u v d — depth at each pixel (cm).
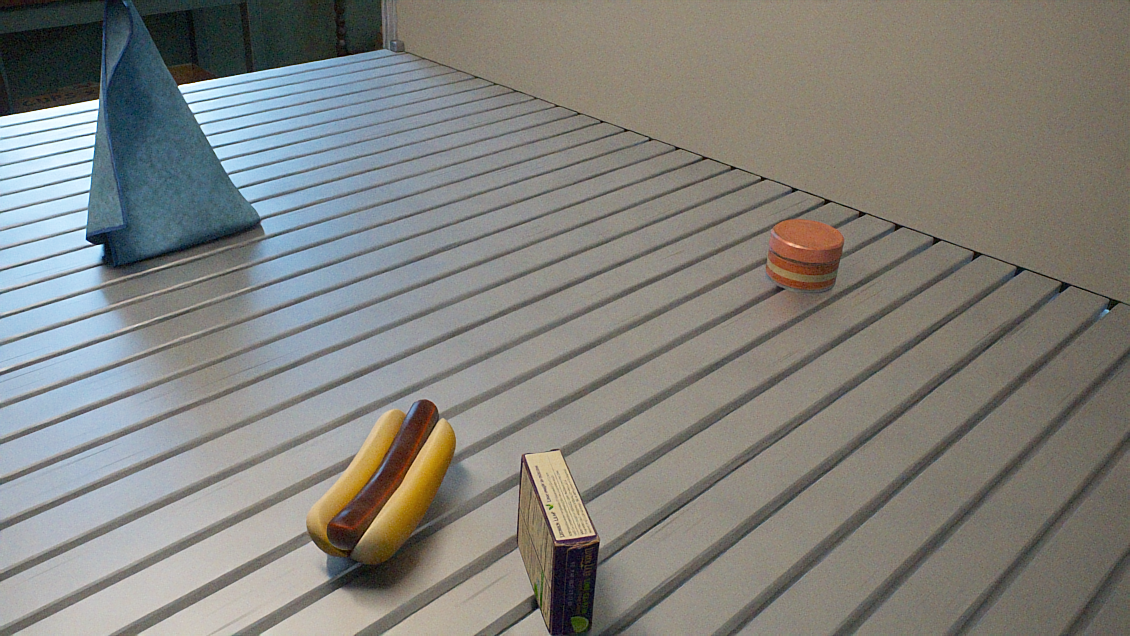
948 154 108.6
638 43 135.7
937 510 70.5
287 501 68.4
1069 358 90.1
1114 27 93.3
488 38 157.9
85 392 79.0
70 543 64.5
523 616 61.7
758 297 98.5
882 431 78.7
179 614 59.2
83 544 64.0
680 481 72.1
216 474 70.8
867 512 71.4
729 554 65.6
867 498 71.3
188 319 89.7
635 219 113.8
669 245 108.0
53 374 81.1
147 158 99.0
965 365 90.5
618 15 136.8
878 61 111.2
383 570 63.0
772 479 72.8
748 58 123.5
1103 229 99.4
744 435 77.5
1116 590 64.3
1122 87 94.3
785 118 122.3
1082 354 90.8
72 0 257.0
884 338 91.9
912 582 64.0
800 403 81.8
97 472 70.4
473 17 159.0
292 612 60.7
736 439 77.0
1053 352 92.6
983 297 102.7
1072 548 67.6
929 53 106.7
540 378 83.5
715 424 78.6
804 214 117.2
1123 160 96.2
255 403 78.6
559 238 108.4
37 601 59.6
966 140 106.7
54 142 128.9
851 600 62.4
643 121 139.4
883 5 108.8
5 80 251.9
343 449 73.8
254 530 65.8
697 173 127.7
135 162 98.8
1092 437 79.3
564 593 57.1
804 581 63.7
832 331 92.6
